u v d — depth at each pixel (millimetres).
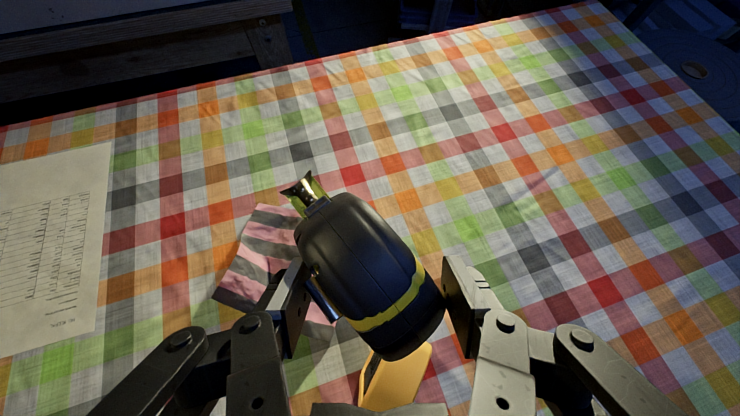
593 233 397
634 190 427
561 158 449
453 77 519
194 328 83
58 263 369
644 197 422
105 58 598
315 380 320
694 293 365
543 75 524
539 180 432
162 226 393
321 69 523
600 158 450
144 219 397
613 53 552
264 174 429
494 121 478
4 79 578
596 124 478
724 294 365
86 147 444
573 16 597
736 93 848
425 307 105
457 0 1525
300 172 431
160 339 335
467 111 486
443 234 394
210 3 537
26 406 306
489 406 54
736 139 469
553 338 79
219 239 386
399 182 427
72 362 324
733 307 359
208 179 424
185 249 380
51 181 419
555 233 397
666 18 1567
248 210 404
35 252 375
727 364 332
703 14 1527
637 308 357
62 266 368
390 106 488
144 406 61
